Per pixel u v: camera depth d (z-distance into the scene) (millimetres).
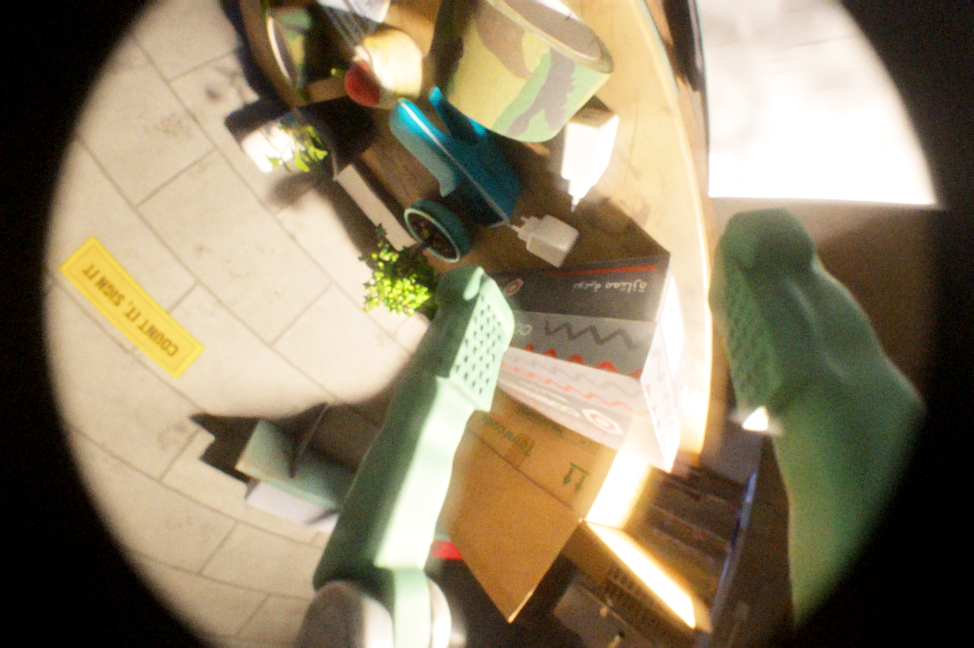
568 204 225
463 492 400
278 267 432
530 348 213
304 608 379
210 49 277
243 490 354
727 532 1965
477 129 196
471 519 346
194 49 257
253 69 344
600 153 137
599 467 328
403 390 59
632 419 183
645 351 141
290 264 448
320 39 193
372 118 290
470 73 89
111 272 220
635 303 179
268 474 290
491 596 229
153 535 214
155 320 275
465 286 71
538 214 258
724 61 108
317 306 486
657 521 2597
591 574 458
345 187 486
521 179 236
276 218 423
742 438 1549
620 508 376
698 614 1457
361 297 550
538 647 909
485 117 108
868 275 437
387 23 166
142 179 245
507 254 352
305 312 470
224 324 363
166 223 284
